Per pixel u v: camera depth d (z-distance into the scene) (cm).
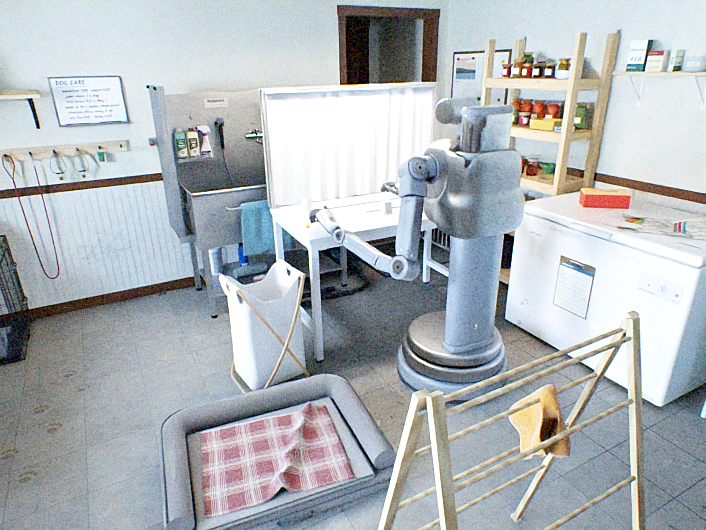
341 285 394.8
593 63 318.9
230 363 294.6
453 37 429.2
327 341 316.0
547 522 189.0
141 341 320.3
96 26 311.6
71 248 348.2
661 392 242.4
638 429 131.5
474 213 213.7
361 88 314.8
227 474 200.9
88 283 361.7
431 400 97.7
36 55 302.1
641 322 244.3
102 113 328.3
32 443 234.4
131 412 254.2
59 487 209.3
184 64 342.9
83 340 322.9
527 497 179.4
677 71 271.6
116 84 326.5
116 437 237.1
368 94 323.5
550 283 291.0
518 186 222.0
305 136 314.8
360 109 325.1
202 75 350.8
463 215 213.9
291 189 322.5
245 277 371.1
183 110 345.6
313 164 324.4
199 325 338.8
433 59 434.7
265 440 218.8
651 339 241.4
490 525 188.3
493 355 253.3
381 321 339.3
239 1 346.1
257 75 369.0
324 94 311.1
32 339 325.3
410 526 188.5
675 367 237.3
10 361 297.3
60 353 308.5
